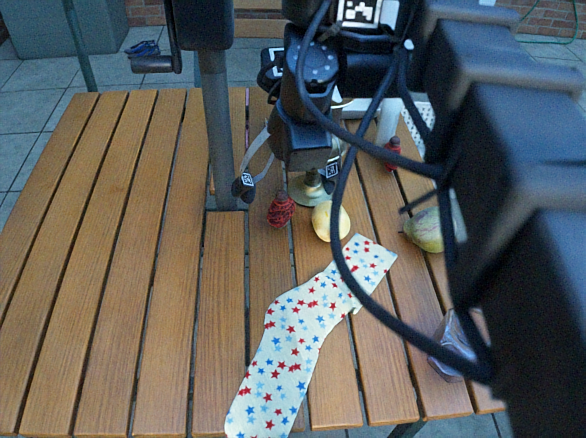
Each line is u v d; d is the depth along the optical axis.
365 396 0.524
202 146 0.858
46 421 0.479
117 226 0.705
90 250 0.664
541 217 0.104
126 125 0.902
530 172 0.104
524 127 0.134
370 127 0.925
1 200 1.742
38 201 0.735
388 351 0.566
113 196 0.750
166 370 0.536
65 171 0.794
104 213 0.721
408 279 0.649
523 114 0.140
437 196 0.177
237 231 0.704
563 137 0.131
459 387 0.532
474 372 0.125
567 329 0.087
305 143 0.371
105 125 0.900
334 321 0.592
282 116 0.378
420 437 1.160
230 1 0.482
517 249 0.112
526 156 0.121
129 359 0.543
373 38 0.301
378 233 0.714
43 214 0.718
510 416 0.107
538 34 3.275
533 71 0.150
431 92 0.210
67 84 2.425
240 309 0.603
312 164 0.405
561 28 3.237
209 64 0.546
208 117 0.611
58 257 0.652
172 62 0.550
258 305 0.609
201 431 0.486
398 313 0.611
